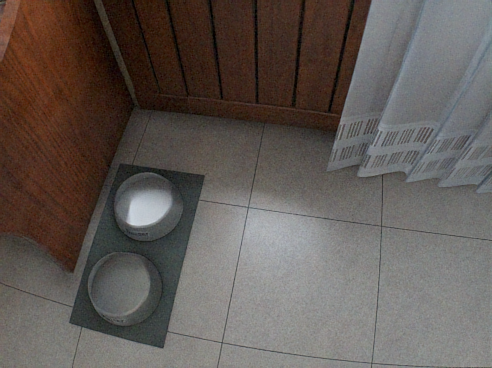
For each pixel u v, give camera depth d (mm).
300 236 913
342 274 866
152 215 935
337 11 703
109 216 940
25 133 631
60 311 830
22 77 592
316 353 785
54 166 745
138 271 869
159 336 802
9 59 546
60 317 823
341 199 955
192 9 756
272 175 991
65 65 720
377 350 781
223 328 815
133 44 871
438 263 869
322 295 845
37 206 700
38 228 711
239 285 860
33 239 702
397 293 840
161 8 763
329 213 939
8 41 531
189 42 844
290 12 726
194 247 905
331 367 769
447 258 873
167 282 861
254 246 903
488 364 743
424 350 774
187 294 852
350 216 933
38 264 885
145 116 1091
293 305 836
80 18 733
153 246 902
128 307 829
